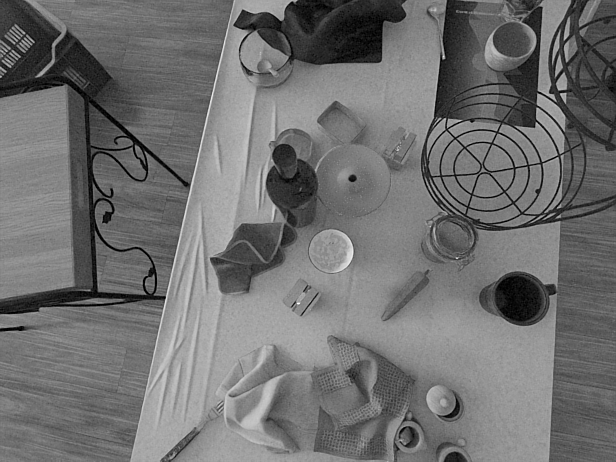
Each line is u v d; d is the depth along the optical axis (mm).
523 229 704
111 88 1720
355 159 689
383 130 765
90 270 818
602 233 1418
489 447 641
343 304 706
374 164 684
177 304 733
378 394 637
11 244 787
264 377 687
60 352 1509
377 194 673
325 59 799
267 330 709
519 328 672
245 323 715
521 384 655
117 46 1760
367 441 638
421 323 688
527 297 623
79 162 847
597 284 1385
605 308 1368
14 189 811
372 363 639
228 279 726
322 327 702
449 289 695
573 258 1410
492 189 723
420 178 739
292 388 679
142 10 1786
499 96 757
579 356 1345
